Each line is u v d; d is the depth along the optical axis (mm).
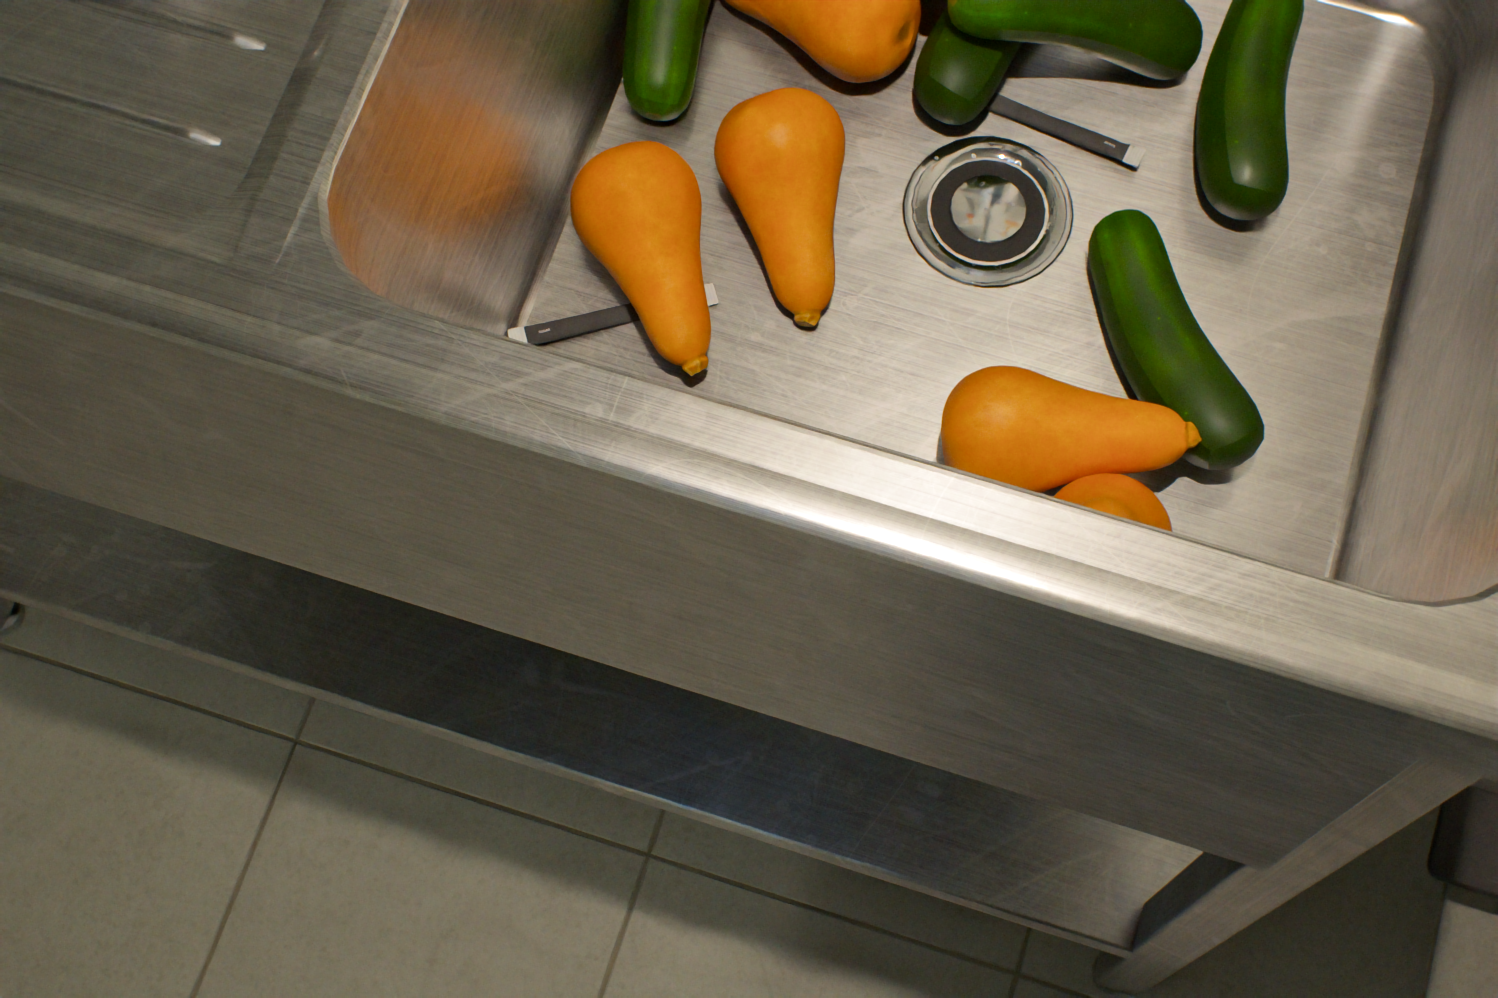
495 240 973
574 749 1387
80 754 1596
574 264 1053
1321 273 1044
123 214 753
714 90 1089
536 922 1544
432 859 1562
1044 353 1031
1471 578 764
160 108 771
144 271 739
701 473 706
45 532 1449
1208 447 965
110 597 1431
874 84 1088
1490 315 856
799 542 713
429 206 869
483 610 974
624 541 799
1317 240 1051
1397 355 1005
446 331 728
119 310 732
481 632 1418
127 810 1579
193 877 1560
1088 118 1079
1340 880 1545
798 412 1021
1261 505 1000
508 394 719
